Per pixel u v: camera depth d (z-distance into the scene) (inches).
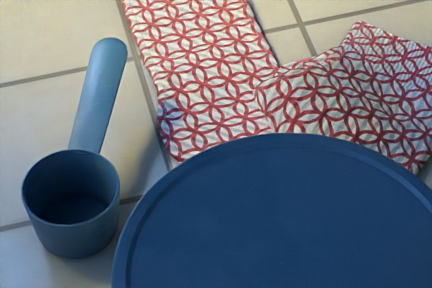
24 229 26.24
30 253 25.82
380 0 30.77
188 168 20.97
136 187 26.95
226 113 28.08
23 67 29.45
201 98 28.31
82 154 25.87
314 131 26.41
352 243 19.94
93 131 26.10
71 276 25.42
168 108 28.13
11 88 29.00
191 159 21.10
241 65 29.02
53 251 25.61
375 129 26.96
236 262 19.73
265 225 20.21
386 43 29.41
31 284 25.31
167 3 30.57
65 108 28.55
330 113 26.75
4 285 25.30
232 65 28.98
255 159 21.15
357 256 19.77
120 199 26.73
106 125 26.21
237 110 28.15
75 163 26.09
